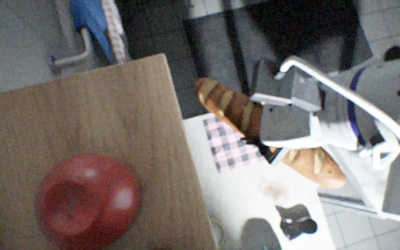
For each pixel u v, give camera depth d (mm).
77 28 527
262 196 794
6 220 261
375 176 911
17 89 281
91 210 210
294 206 794
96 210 208
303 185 805
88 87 285
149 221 268
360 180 906
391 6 1943
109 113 282
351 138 313
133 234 265
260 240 774
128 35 1795
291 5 1894
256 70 296
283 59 1828
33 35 474
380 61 978
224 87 548
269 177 803
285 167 811
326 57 1848
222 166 799
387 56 1845
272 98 289
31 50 450
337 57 1850
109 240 226
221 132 815
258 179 801
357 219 1694
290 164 490
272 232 779
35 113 278
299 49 1846
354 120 298
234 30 1840
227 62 1802
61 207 209
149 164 276
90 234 211
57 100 281
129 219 234
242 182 796
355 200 1042
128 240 264
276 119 420
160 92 289
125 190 231
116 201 221
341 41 1873
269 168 807
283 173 808
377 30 1907
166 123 284
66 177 214
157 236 266
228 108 523
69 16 732
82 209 209
